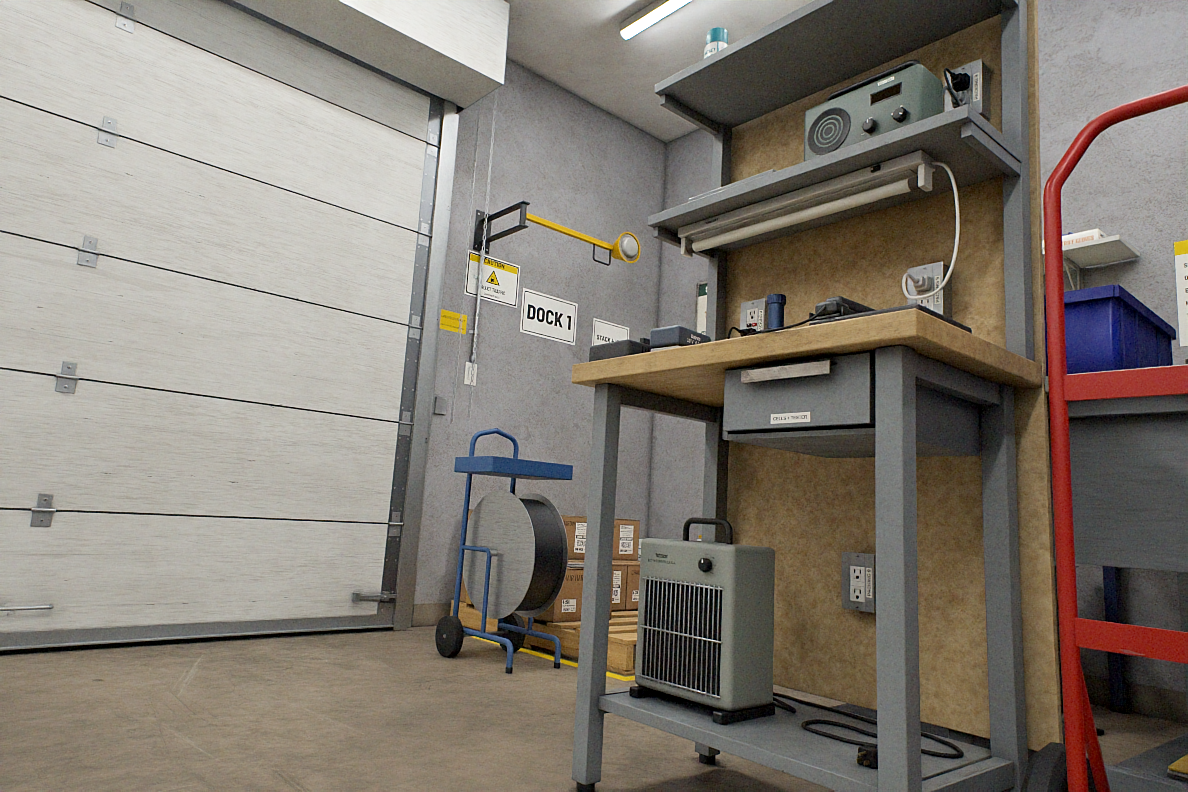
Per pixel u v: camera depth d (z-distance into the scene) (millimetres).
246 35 3325
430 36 3506
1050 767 1211
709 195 1814
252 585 3155
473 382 3676
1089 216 3193
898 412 1205
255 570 3167
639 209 4941
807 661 1765
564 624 3165
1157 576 2850
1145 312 1580
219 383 3134
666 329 1613
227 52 3267
